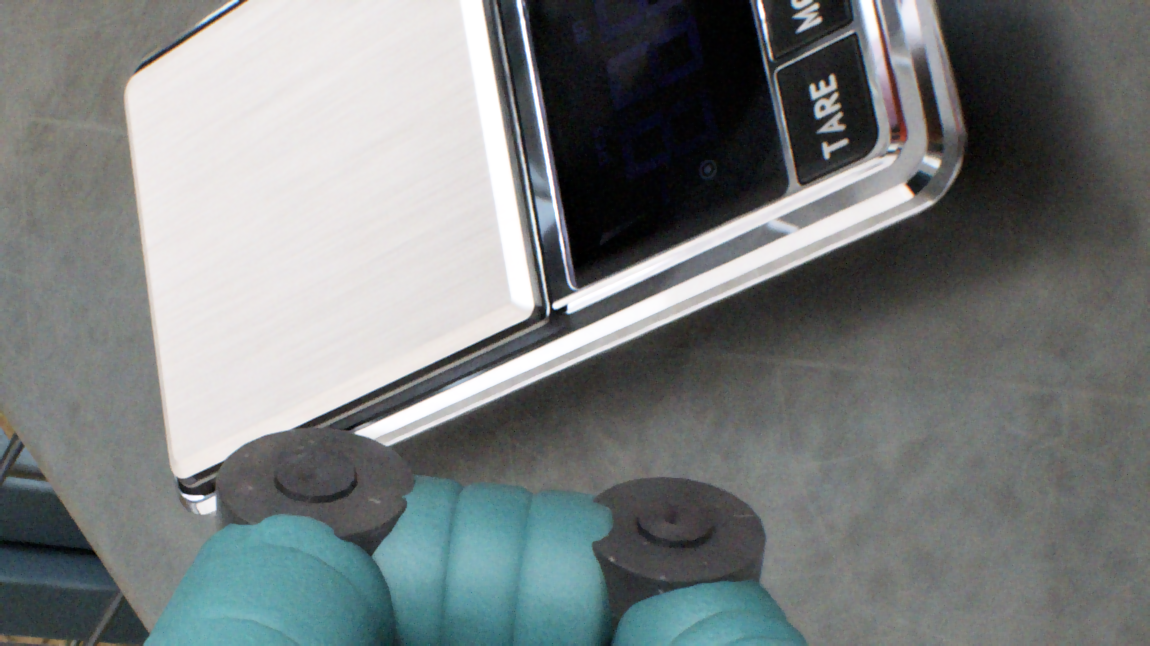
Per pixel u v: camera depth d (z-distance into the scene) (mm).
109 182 334
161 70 296
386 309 264
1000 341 233
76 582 815
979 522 233
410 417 265
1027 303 231
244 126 284
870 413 243
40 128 347
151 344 324
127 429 326
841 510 244
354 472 165
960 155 222
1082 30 230
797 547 248
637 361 265
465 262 256
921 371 239
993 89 236
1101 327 225
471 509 163
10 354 347
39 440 340
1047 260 230
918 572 237
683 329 261
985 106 236
